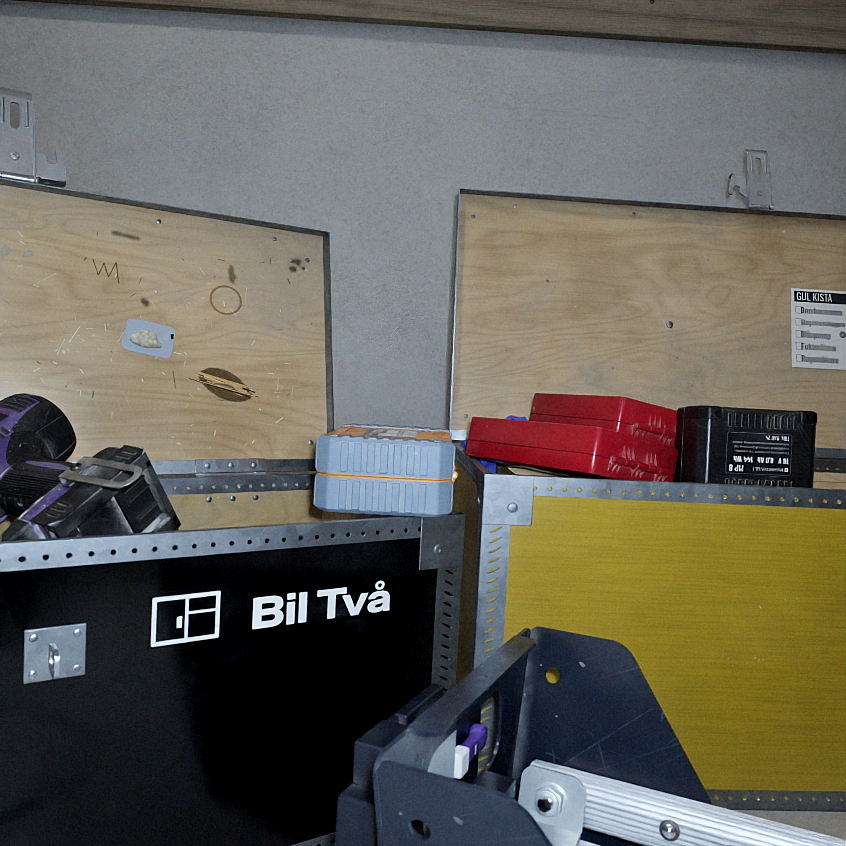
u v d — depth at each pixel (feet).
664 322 3.289
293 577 1.815
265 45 4.158
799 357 3.312
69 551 1.540
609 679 1.824
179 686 1.686
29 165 2.274
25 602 1.505
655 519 2.179
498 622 2.166
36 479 1.779
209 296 2.583
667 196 4.250
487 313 3.238
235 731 1.765
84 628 1.562
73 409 2.327
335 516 2.660
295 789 1.861
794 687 2.236
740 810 2.244
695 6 4.126
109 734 1.612
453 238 4.239
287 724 1.836
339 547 1.876
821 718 2.247
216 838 1.760
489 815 1.141
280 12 4.087
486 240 3.273
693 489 2.178
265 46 4.158
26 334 2.271
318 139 4.193
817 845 1.508
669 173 4.243
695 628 2.206
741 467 2.234
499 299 3.248
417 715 1.675
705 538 2.192
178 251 2.537
